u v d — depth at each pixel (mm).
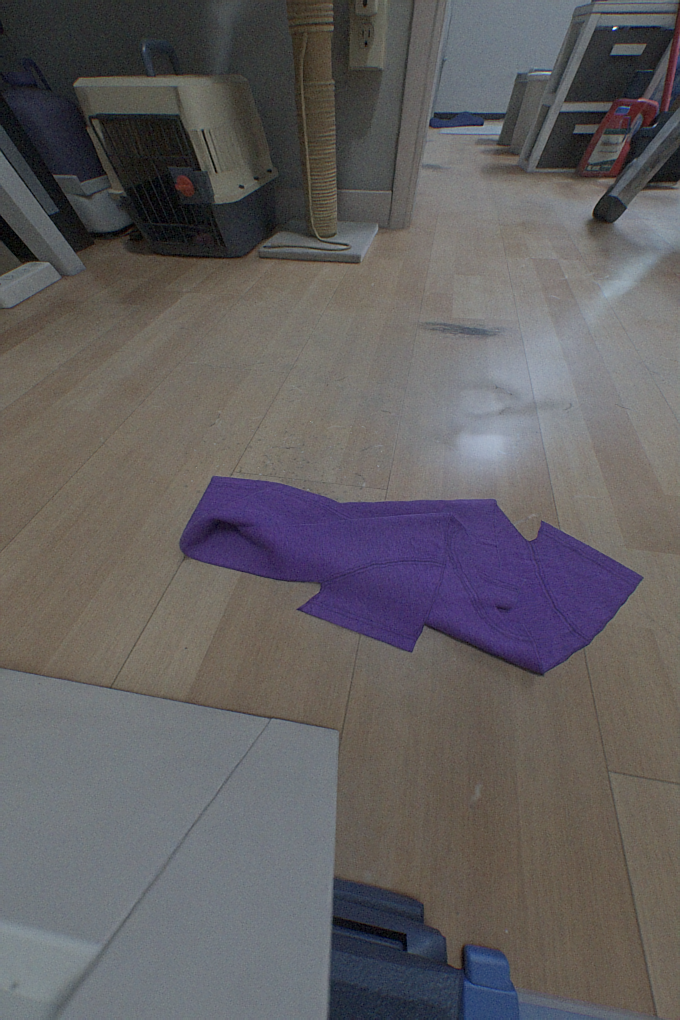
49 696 196
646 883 184
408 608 265
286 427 413
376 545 300
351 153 776
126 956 65
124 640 262
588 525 325
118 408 437
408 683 243
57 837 92
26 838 90
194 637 263
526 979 165
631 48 1047
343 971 140
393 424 416
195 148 580
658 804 203
